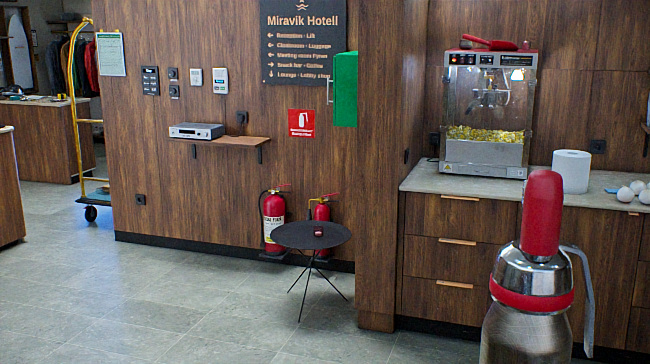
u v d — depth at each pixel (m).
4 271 4.390
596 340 3.160
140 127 4.621
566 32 3.503
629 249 2.991
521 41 3.594
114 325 3.623
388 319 3.509
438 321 3.489
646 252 2.969
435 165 3.743
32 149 6.698
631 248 2.986
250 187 4.445
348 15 3.887
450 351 3.345
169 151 4.592
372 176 3.294
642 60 3.415
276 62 4.107
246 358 3.274
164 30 4.342
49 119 6.514
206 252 4.726
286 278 4.279
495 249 3.210
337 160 4.168
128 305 3.875
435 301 3.398
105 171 7.242
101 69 4.592
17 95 6.748
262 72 4.159
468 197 3.172
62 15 8.519
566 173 3.125
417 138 3.740
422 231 3.316
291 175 4.312
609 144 3.583
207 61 4.295
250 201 4.475
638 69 3.433
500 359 0.524
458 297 3.347
